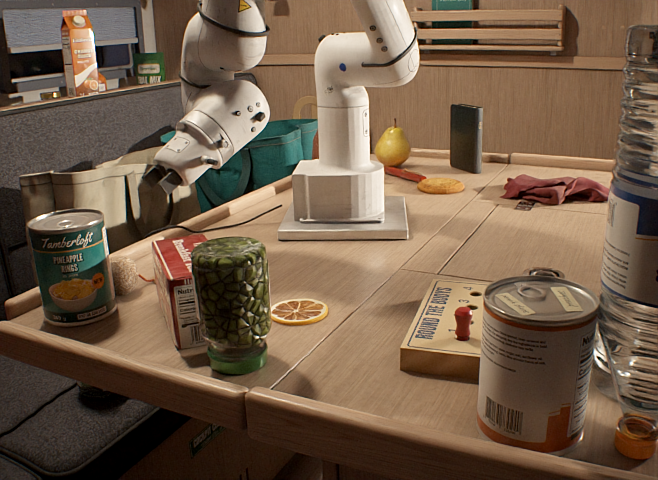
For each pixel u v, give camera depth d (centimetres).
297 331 68.9
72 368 63.1
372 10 82.0
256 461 140.5
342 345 65.5
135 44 229.7
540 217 105.3
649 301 39.9
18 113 140.2
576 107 181.2
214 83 86.4
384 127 209.6
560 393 45.2
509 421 46.9
